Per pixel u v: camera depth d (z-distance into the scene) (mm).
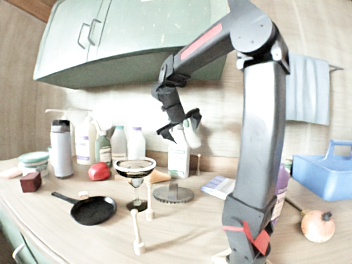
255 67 140
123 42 381
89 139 605
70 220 223
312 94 472
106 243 192
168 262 173
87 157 601
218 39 188
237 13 135
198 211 335
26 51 746
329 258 120
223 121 653
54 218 210
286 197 351
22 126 837
